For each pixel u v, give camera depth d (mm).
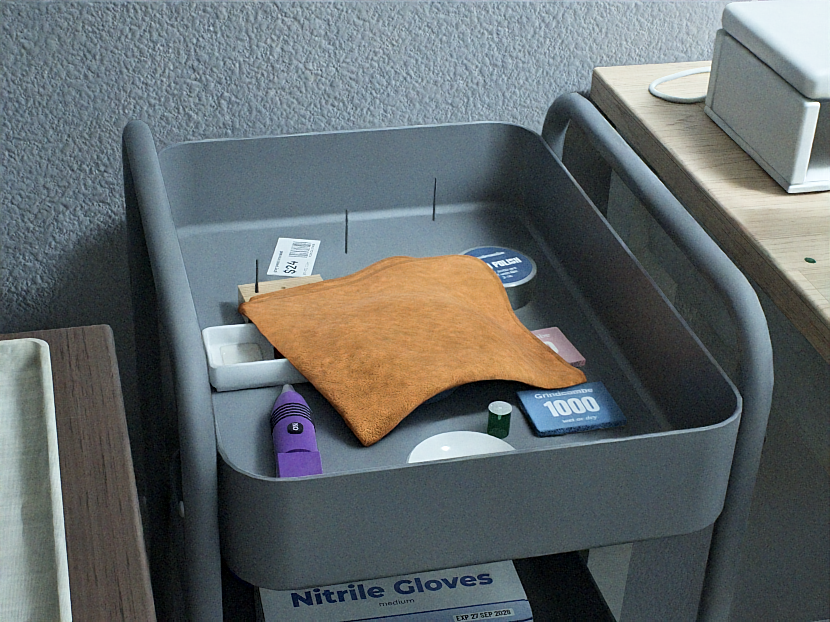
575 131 1217
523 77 1179
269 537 770
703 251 880
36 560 551
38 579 542
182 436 758
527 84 1183
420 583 1113
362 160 1139
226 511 780
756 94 1017
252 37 1104
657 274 1215
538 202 1145
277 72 1123
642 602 1533
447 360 915
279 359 943
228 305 1040
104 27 1071
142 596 542
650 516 829
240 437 906
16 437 616
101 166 1127
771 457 1470
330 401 910
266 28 1103
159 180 932
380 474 763
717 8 1191
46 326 1187
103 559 559
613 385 973
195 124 1129
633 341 981
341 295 1008
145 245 1089
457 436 890
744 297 840
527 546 817
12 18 1051
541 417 927
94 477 601
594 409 937
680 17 1186
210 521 780
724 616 922
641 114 1099
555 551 825
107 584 547
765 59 1001
